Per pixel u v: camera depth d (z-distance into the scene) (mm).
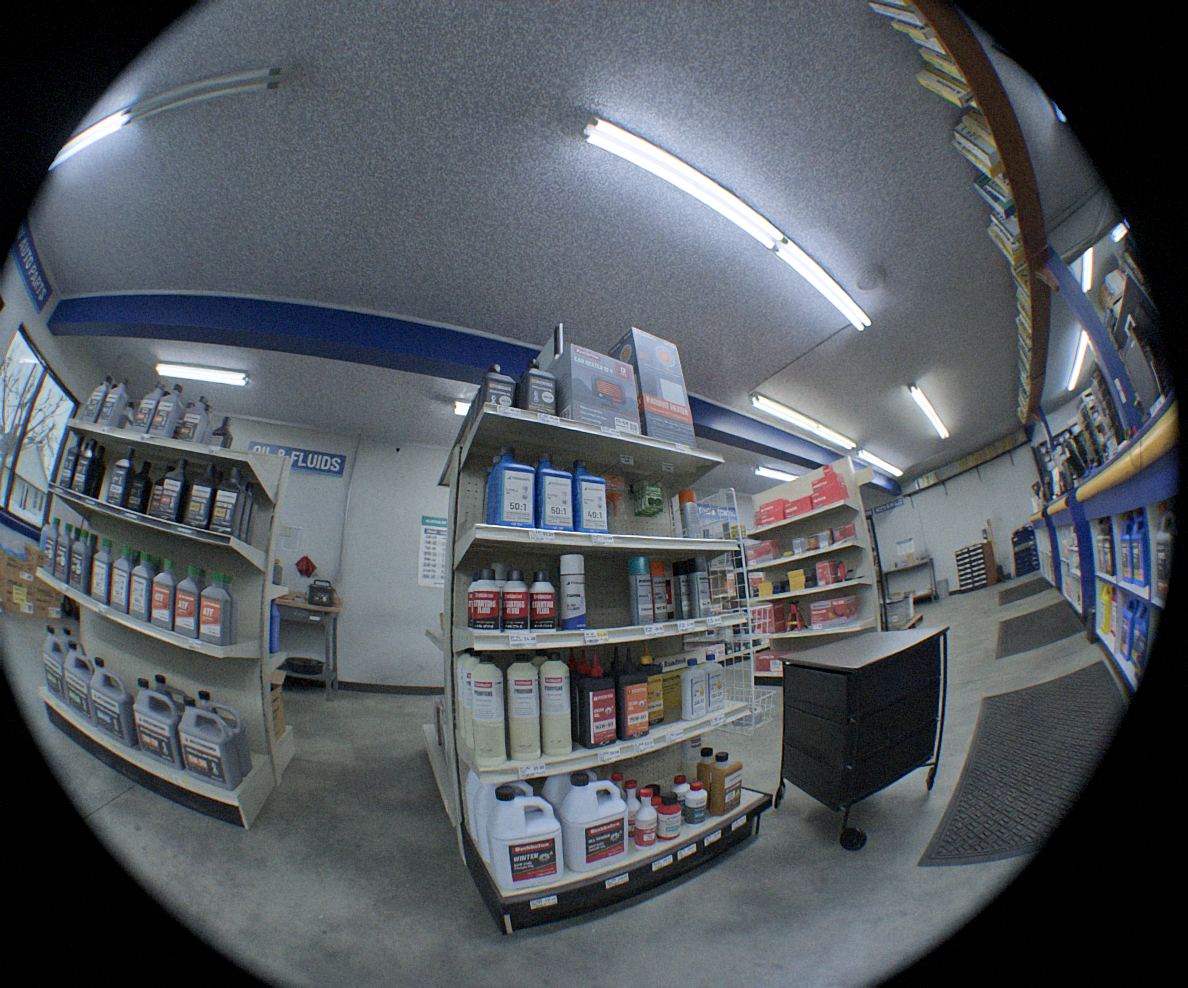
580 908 470
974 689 1000
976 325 1853
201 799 392
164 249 1049
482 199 1501
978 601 3019
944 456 4823
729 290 2102
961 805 309
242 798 509
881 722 682
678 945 291
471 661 848
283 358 2404
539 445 1184
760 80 812
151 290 1251
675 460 1371
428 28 595
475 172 1347
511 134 1175
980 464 4260
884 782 588
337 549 3236
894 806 544
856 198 1270
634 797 749
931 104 492
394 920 325
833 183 1232
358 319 2066
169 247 1062
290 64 498
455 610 1035
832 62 583
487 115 1067
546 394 1113
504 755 678
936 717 637
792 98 852
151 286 1228
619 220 1663
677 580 1180
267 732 908
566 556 945
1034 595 1738
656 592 1108
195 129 509
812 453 4118
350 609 3091
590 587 1267
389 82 803
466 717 787
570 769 697
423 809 1011
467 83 899
